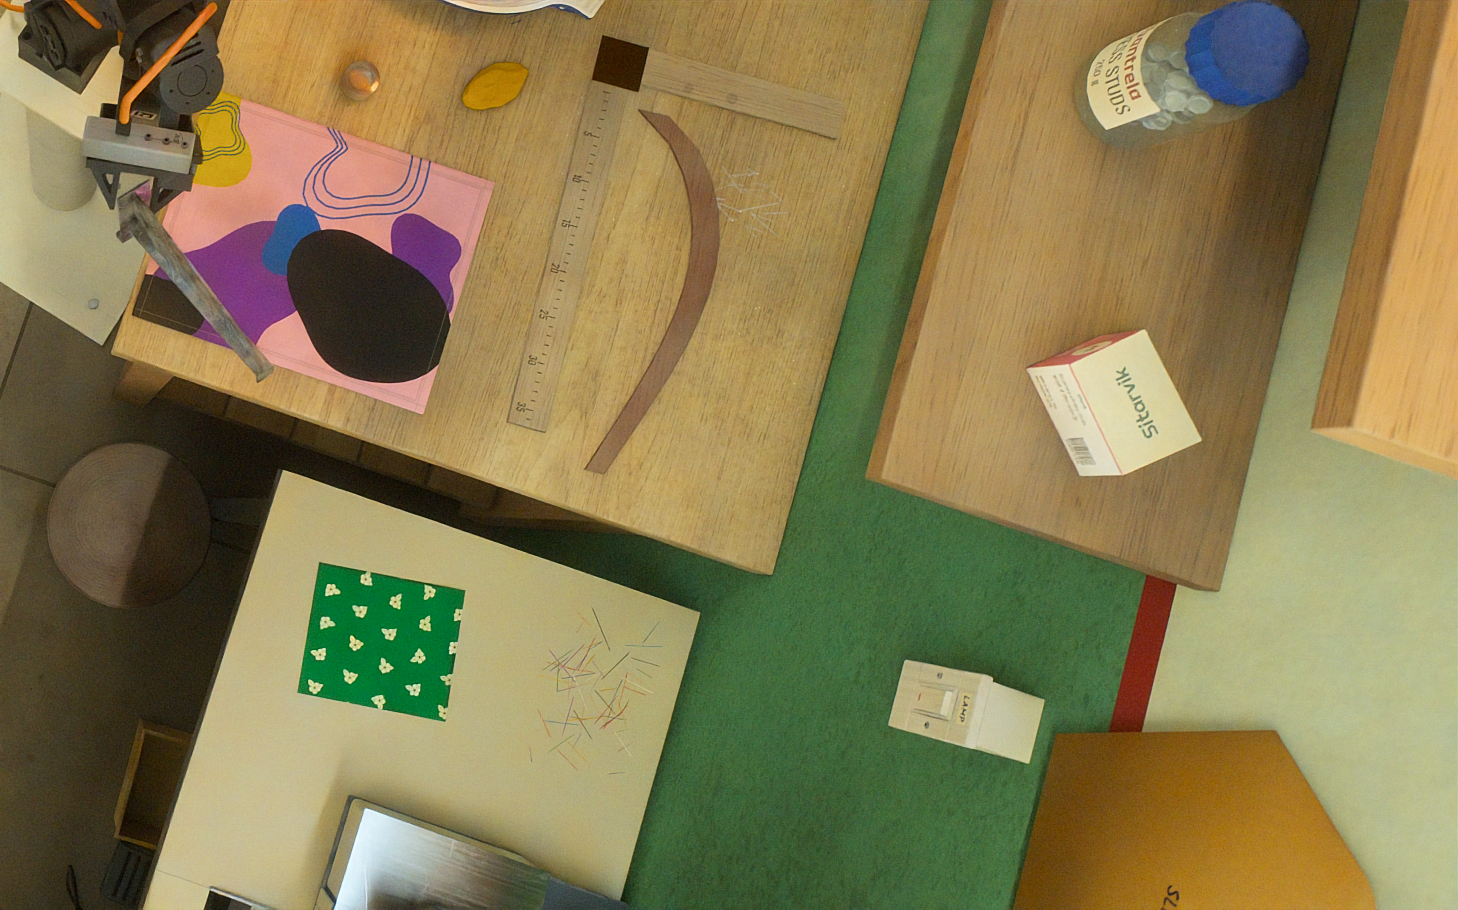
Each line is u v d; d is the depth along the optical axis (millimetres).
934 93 1319
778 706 1232
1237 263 840
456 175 1351
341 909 1286
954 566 1061
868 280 1323
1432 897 649
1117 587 897
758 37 1374
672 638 1402
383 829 1294
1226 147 849
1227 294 838
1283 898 702
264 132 1355
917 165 1306
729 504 1319
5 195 2211
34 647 2140
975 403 828
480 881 1290
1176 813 779
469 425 1325
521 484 1319
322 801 1379
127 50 1092
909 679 997
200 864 1371
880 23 1377
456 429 1325
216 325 1193
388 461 2000
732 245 1349
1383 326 490
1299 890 695
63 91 1564
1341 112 849
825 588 1222
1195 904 749
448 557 1409
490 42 1371
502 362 1333
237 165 1351
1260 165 847
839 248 1349
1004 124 849
